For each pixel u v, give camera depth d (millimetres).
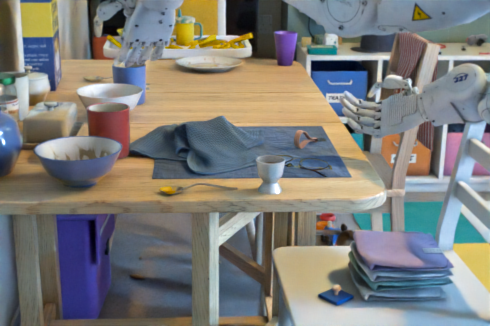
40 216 2107
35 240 1874
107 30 3721
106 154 1426
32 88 1890
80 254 2345
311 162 1511
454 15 886
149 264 2806
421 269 1569
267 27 3894
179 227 3135
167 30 1294
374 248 1649
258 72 2352
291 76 2299
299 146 1585
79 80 2214
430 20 907
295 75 2314
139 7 1243
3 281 2080
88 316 2409
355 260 1686
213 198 1323
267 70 2383
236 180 1411
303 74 2329
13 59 2214
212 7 3012
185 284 2659
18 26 2280
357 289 1644
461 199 1762
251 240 2817
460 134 3510
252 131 1684
